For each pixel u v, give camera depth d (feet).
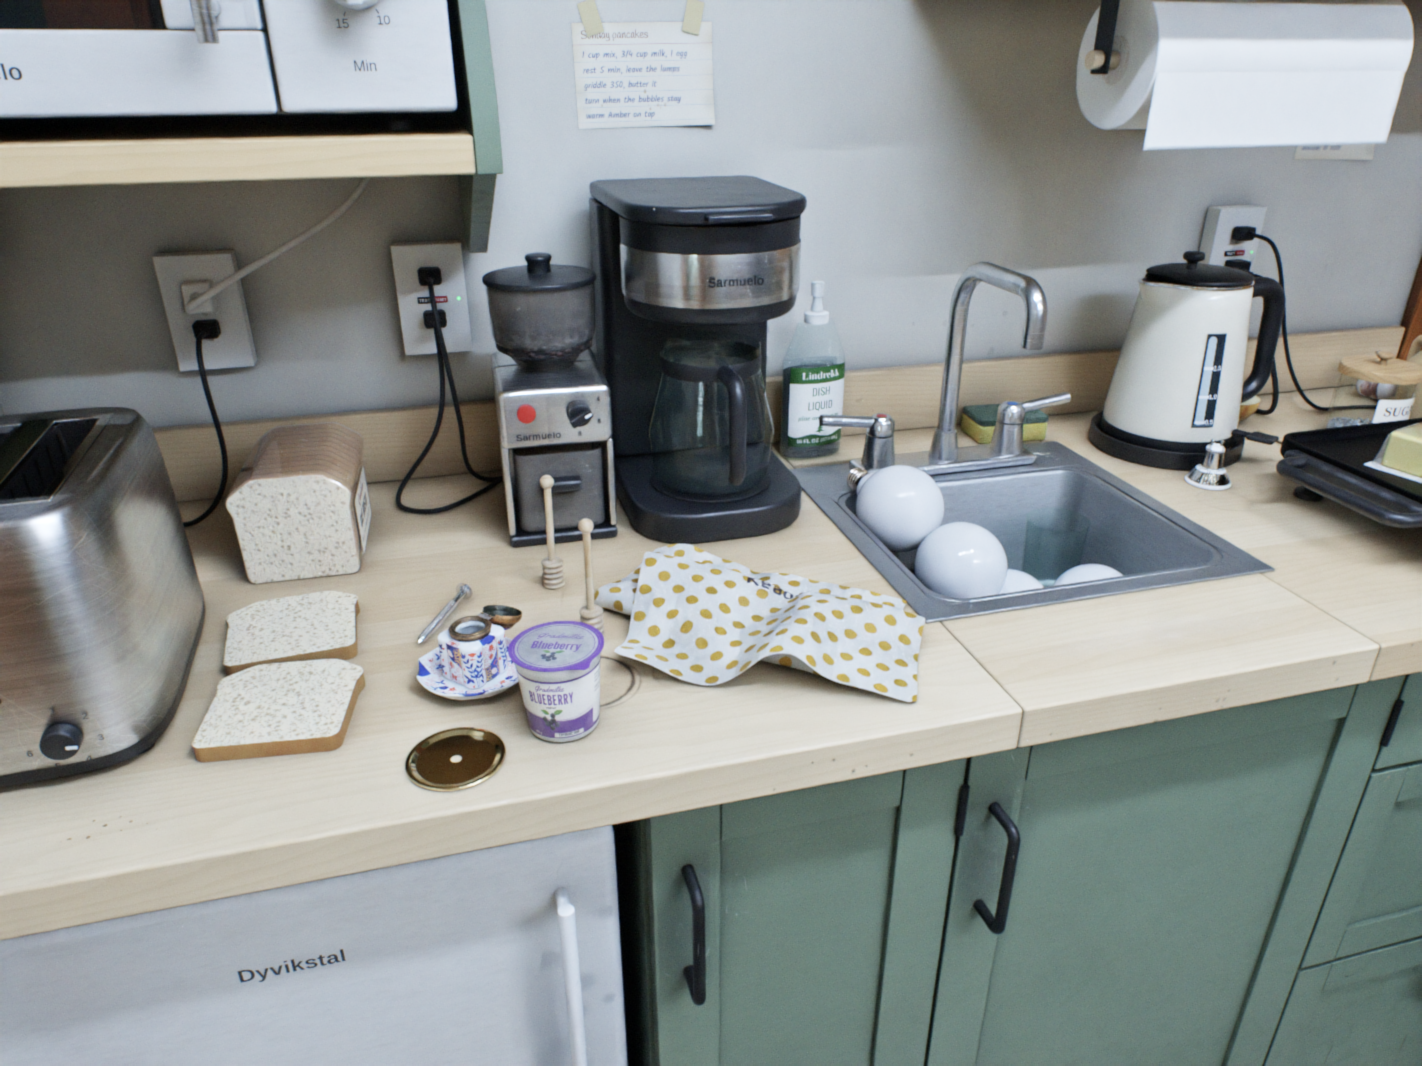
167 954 2.215
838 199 3.852
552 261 3.663
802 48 3.579
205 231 3.319
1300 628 2.794
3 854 2.007
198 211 3.288
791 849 2.581
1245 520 3.451
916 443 4.156
